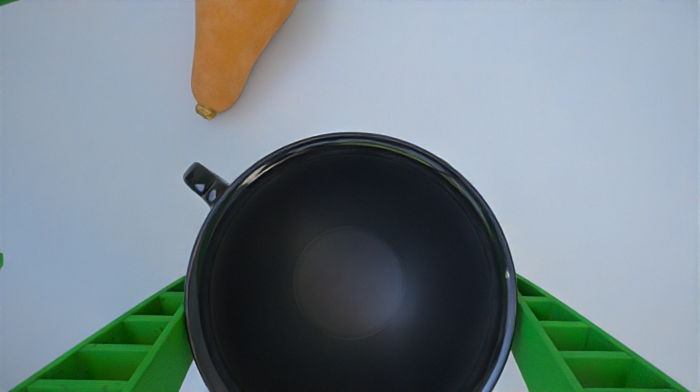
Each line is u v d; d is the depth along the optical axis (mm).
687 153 282
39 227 307
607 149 287
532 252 275
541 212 281
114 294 291
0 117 330
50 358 285
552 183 284
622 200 278
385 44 318
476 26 315
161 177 308
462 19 317
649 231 272
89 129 322
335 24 325
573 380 83
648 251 270
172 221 300
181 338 102
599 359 90
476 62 308
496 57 308
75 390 81
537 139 292
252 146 308
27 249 304
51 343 287
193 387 273
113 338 99
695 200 274
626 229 274
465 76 307
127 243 299
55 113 327
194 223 298
